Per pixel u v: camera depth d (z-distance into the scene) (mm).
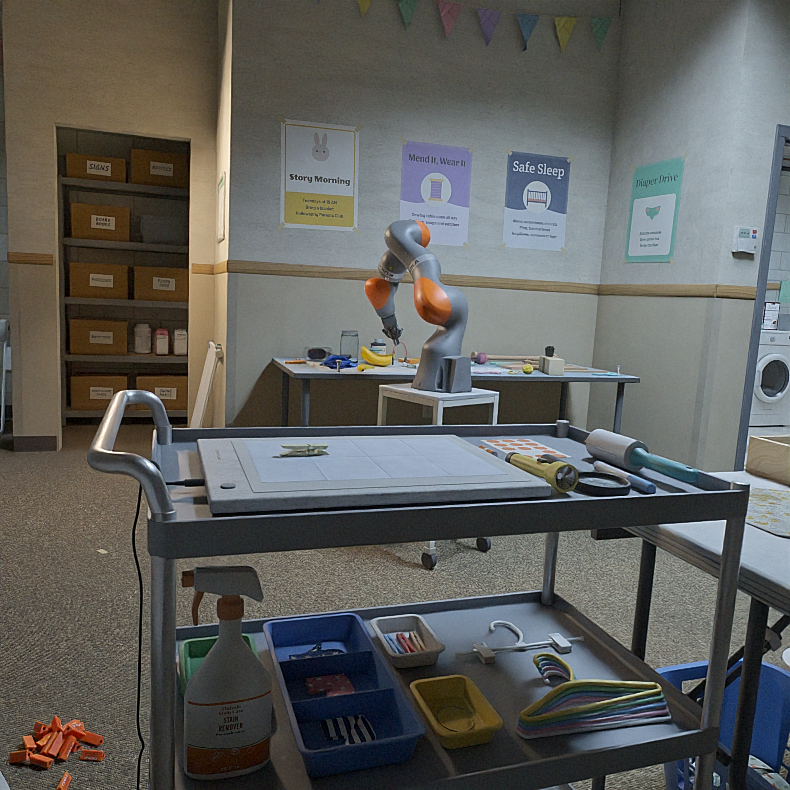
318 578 2686
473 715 1007
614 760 924
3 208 5188
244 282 3690
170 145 5497
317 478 877
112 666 1995
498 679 1114
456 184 3991
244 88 3544
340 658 1092
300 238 3751
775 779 1523
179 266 5654
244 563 2794
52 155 4197
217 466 915
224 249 3861
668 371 3799
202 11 4345
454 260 4060
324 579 2679
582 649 1226
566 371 3825
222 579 831
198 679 840
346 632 1212
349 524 749
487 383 4252
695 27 3615
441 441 1145
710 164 3513
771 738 1633
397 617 1247
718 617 962
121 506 3423
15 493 3539
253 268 3687
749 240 3463
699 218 3583
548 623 1319
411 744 895
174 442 1127
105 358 5208
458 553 3030
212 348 4321
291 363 3466
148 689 1892
